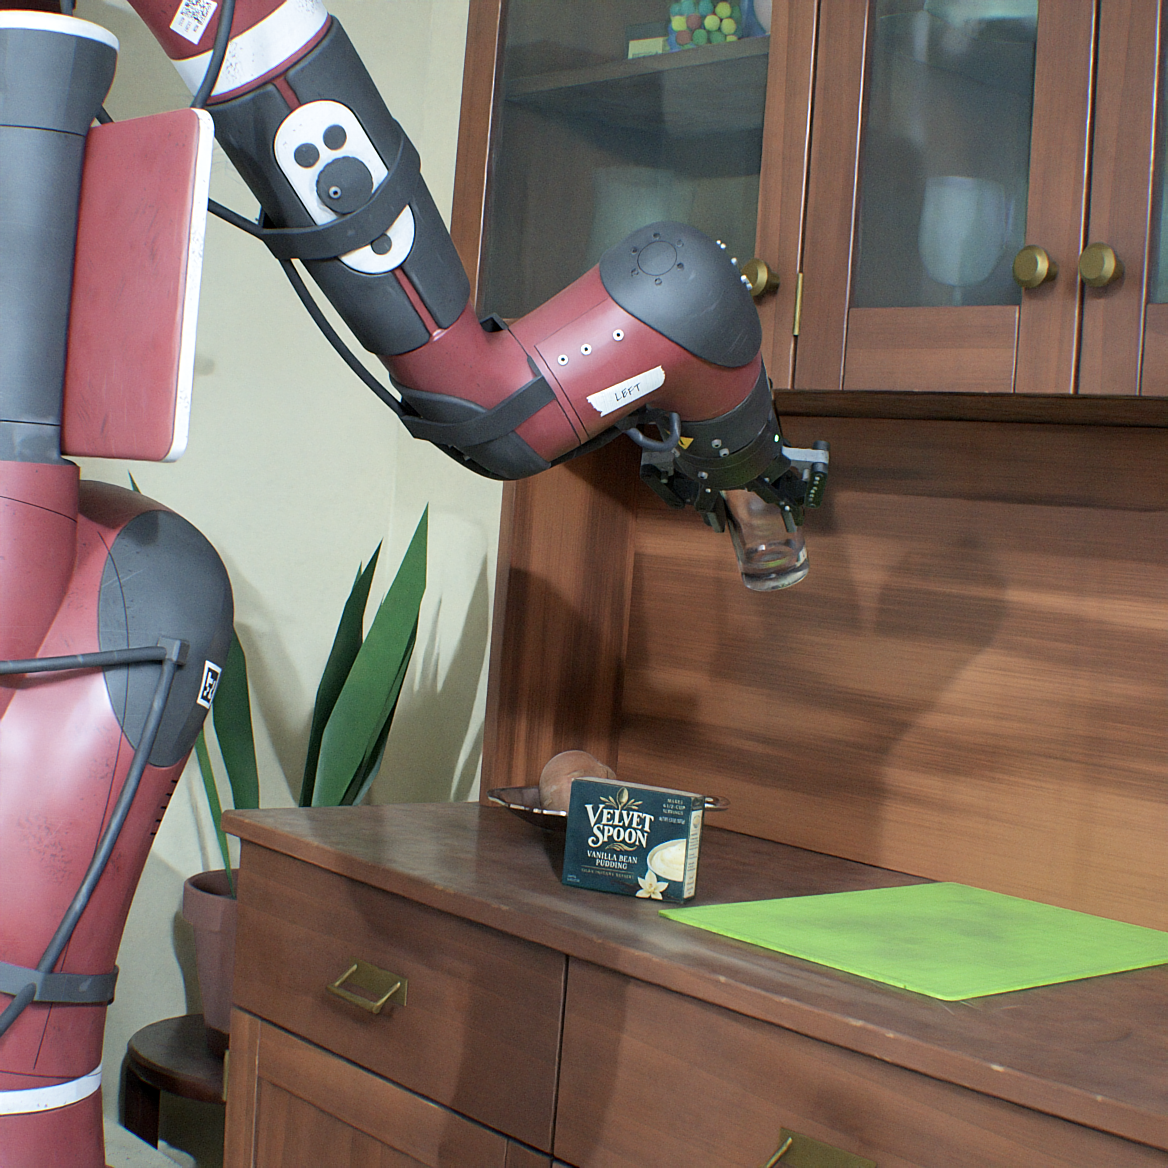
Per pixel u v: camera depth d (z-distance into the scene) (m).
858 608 1.927
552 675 2.124
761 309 1.676
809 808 1.967
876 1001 1.347
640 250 1.210
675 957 1.443
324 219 1.111
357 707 2.262
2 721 0.948
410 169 1.129
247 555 2.466
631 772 2.172
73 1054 0.966
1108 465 1.706
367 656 2.266
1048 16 1.448
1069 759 1.728
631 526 2.176
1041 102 1.452
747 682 2.041
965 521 1.828
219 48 1.023
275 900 1.875
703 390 1.261
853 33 1.602
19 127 0.939
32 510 0.955
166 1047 2.219
